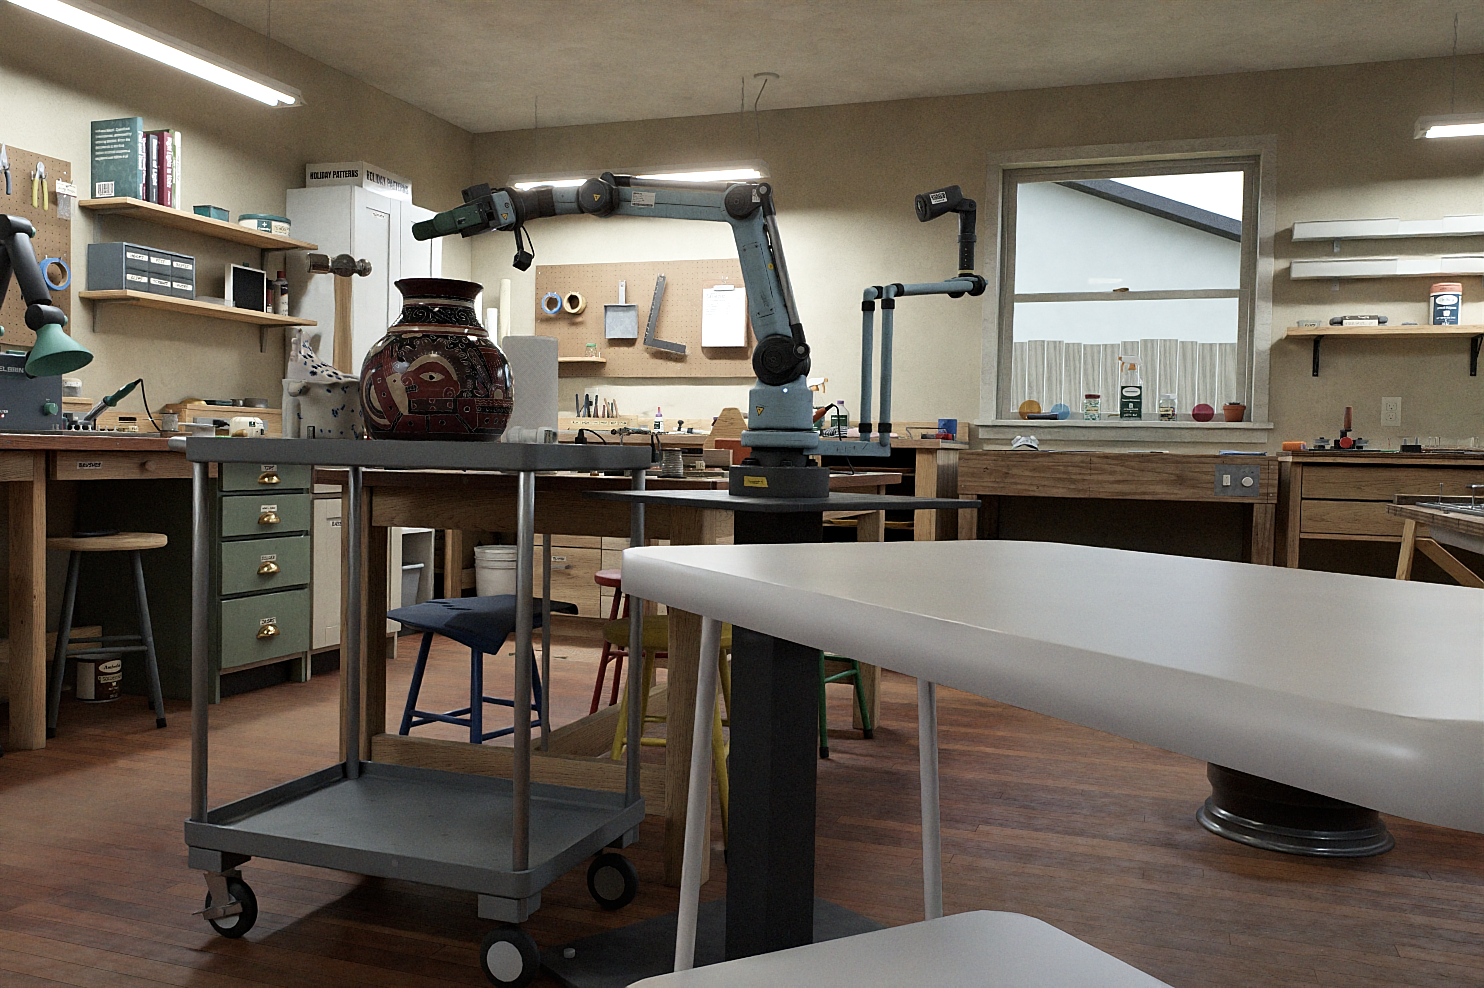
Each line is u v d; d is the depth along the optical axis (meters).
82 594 3.994
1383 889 2.372
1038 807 2.880
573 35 4.690
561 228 6.029
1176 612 0.582
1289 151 4.912
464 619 2.574
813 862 1.907
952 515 5.130
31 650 3.201
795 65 4.997
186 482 3.835
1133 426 5.105
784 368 1.837
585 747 2.691
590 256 5.980
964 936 1.025
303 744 3.334
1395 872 2.472
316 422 2.004
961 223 2.154
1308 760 0.378
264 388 4.827
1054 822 2.764
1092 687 0.460
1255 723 0.395
